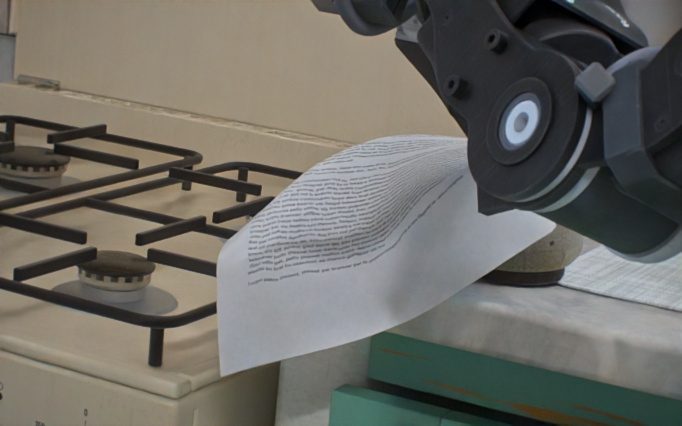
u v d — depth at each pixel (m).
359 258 1.022
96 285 1.205
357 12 0.786
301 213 1.057
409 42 0.931
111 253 1.231
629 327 0.958
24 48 1.742
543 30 0.695
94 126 1.633
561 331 0.960
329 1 0.785
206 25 1.641
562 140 0.635
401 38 0.932
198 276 1.314
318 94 1.596
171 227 1.278
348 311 0.999
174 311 1.217
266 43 1.614
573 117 0.634
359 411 1.045
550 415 1.011
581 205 0.654
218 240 1.430
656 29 1.280
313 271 1.025
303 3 1.592
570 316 0.969
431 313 0.995
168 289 1.271
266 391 1.132
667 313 0.995
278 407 1.096
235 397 1.096
